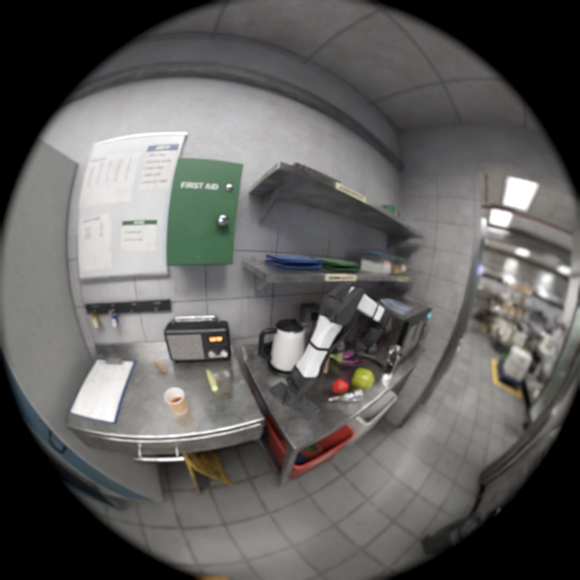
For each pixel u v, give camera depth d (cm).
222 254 49.3
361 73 38.3
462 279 75.6
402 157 96.5
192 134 38.3
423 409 123.0
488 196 137.2
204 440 30.7
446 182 72.0
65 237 19.6
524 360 75.7
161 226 44.7
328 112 57.2
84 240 26.7
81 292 30.4
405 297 116.7
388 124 83.6
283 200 66.9
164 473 46.3
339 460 85.2
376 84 44.3
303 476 72.5
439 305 91.8
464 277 74.2
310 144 63.3
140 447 20.0
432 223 90.4
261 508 44.5
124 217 35.4
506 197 95.3
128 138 23.3
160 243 46.2
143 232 41.4
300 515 41.3
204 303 62.7
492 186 106.8
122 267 39.8
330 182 44.2
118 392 28.1
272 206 65.5
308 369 49.2
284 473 50.5
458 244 75.5
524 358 76.8
